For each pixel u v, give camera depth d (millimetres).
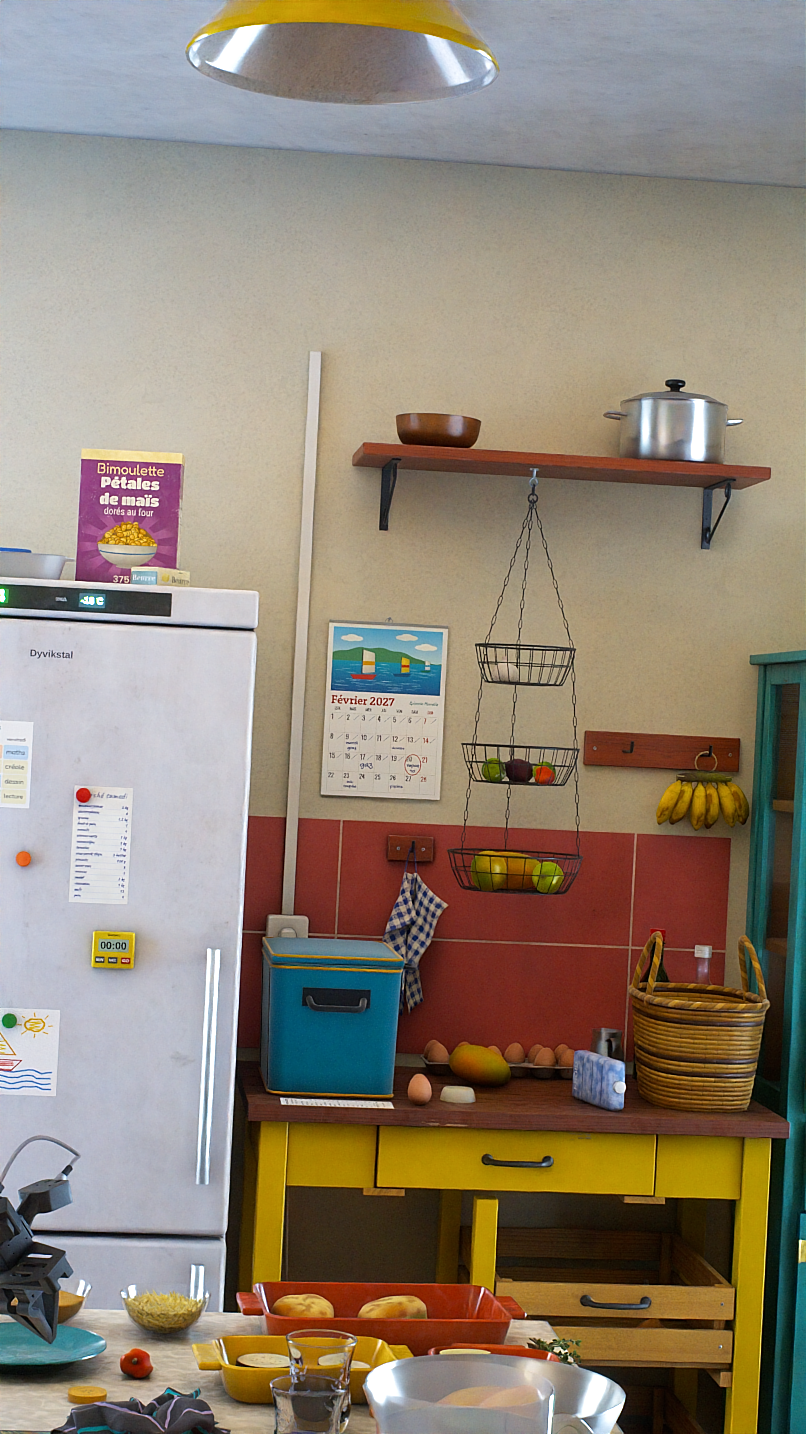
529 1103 4651
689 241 5165
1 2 4117
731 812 5100
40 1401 2850
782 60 4229
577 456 4899
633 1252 5089
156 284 5051
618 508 5152
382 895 5096
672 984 4956
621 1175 4580
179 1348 3121
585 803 5146
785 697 4982
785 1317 4756
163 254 5052
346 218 5091
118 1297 4354
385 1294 3289
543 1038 5132
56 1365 2948
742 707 5180
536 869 4924
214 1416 2825
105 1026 4350
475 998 5117
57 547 5032
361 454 4885
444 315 5113
